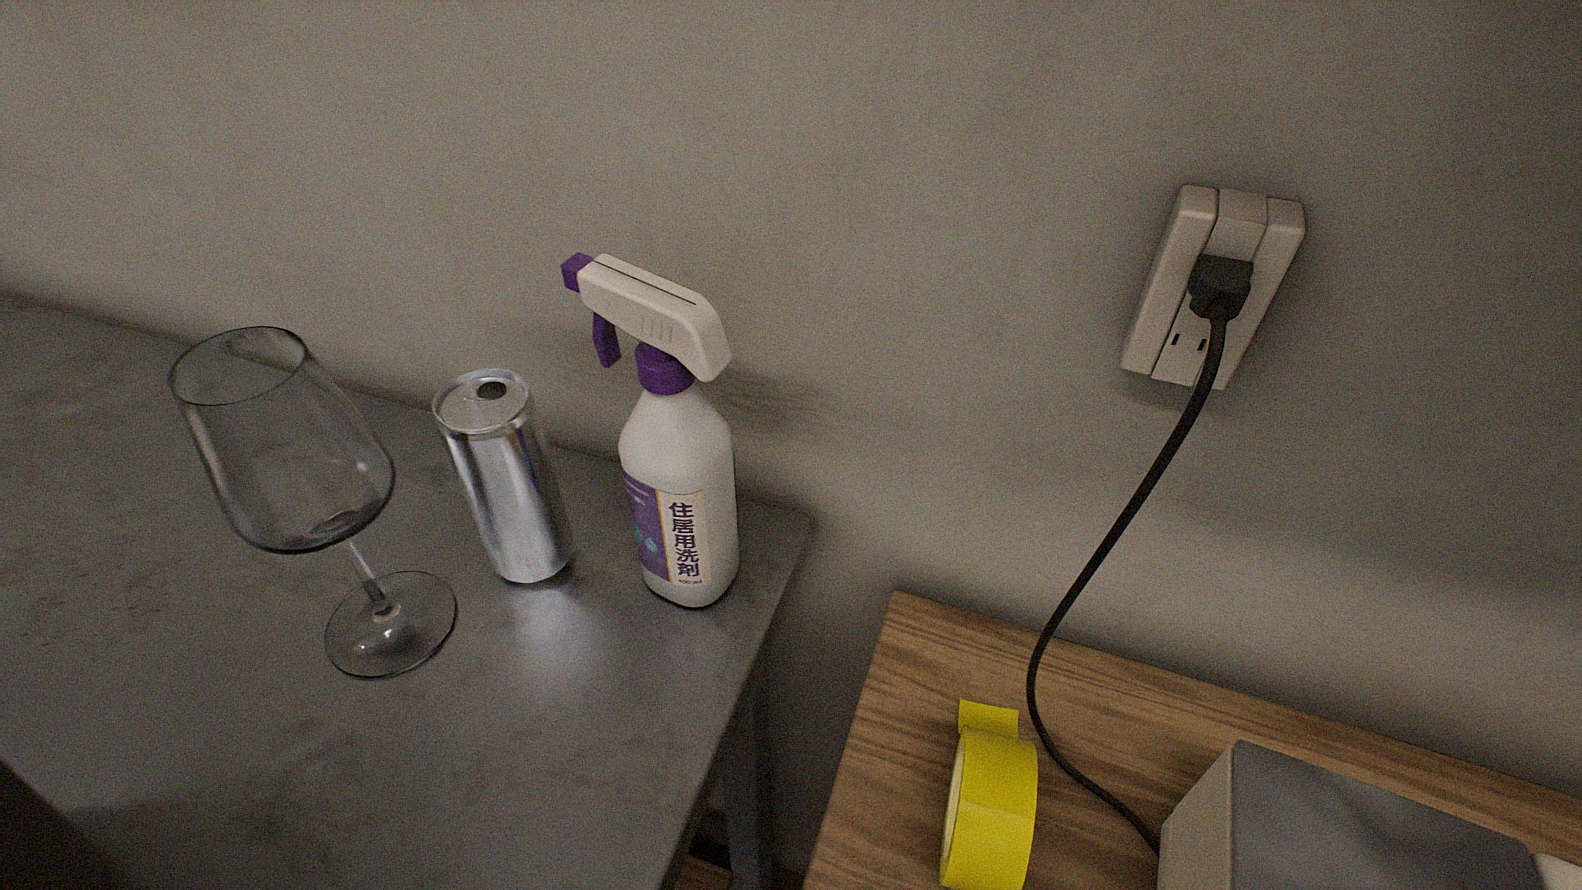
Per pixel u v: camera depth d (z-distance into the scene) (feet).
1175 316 1.442
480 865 1.617
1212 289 1.288
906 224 1.579
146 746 1.767
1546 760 1.994
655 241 1.800
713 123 1.570
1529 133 1.201
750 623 1.974
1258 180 1.338
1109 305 1.560
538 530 1.908
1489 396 1.458
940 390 1.822
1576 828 1.931
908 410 1.891
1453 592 1.755
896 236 1.603
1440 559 1.710
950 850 1.632
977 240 1.555
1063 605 1.689
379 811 1.681
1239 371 1.569
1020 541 2.064
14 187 2.396
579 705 1.832
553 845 1.642
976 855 1.607
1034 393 1.748
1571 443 1.474
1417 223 1.311
